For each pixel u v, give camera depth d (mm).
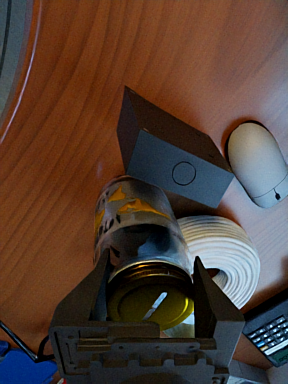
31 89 247
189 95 271
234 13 249
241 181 327
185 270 237
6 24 780
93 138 274
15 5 770
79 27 234
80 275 391
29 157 274
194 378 188
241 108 292
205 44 253
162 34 243
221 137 307
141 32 240
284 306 547
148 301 230
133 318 241
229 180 255
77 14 231
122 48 242
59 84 247
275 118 309
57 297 408
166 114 268
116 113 265
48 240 338
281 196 359
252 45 263
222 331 197
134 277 210
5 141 264
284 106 303
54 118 259
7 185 287
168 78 258
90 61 242
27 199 299
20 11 773
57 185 296
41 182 290
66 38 235
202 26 247
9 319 413
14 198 296
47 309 419
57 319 161
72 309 169
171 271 220
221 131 302
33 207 306
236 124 302
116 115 266
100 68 245
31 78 244
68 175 292
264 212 401
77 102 255
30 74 243
